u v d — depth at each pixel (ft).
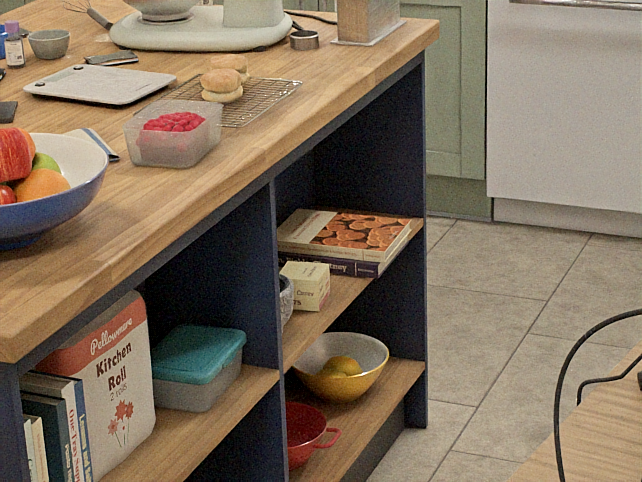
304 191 10.265
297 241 9.436
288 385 10.332
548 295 12.861
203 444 7.462
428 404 11.157
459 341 12.107
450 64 13.837
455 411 11.045
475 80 13.769
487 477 10.181
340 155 10.257
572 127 13.532
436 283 13.176
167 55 9.156
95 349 6.972
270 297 8.026
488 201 14.403
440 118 14.076
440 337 12.186
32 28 9.900
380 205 10.277
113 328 7.075
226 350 7.879
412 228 10.007
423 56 9.776
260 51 9.149
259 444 8.421
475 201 14.457
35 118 8.063
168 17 9.383
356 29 9.207
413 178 10.102
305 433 9.503
